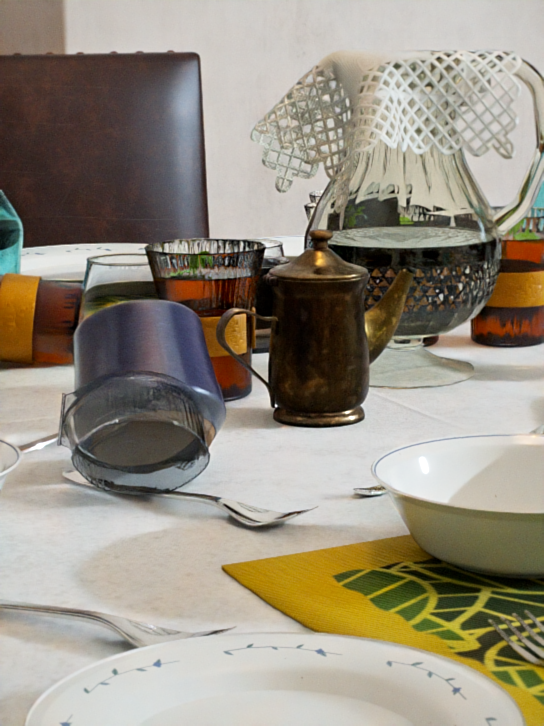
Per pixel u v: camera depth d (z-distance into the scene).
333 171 1.282
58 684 0.666
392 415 1.184
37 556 0.882
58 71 2.231
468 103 1.242
